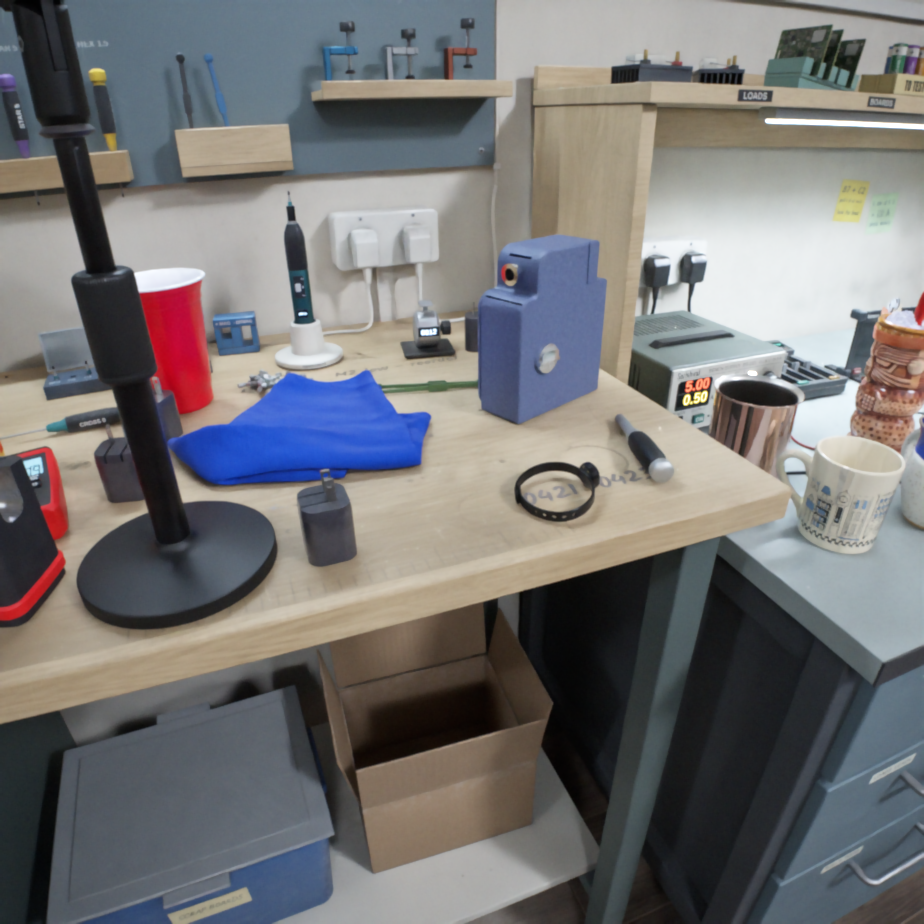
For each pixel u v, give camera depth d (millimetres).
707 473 531
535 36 832
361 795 819
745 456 683
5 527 362
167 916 762
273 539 438
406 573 423
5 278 745
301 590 409
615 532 459
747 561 632
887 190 1172
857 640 521
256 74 728
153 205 768
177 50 689
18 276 749
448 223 911
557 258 568
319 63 746
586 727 1147
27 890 766
